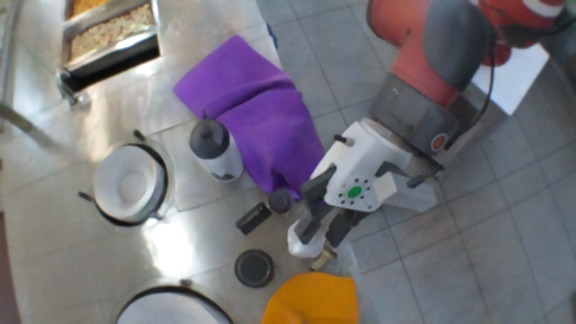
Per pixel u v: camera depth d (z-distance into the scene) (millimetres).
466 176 1651
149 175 781
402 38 421
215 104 765
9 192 771
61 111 837
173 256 711
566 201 1572
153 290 728
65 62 912
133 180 787
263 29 877
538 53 1040
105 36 941
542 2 553
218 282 691
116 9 959
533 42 673
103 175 761
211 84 825
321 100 1809
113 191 773
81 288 691
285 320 652
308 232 476
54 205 755
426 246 1558
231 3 912
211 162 630
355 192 446
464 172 1658
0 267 803
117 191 778
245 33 876
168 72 851
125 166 790
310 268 679
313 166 729
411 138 386
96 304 680
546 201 1582
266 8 2018
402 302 1484
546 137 1693
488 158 1673
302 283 680
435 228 1581
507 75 1014
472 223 1577
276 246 710
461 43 360
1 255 815
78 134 812
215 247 714
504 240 1539
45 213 750
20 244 726
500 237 1545
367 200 467
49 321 665
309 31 1949
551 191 1596
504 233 1549
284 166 708
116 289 690
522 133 1707
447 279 1503
